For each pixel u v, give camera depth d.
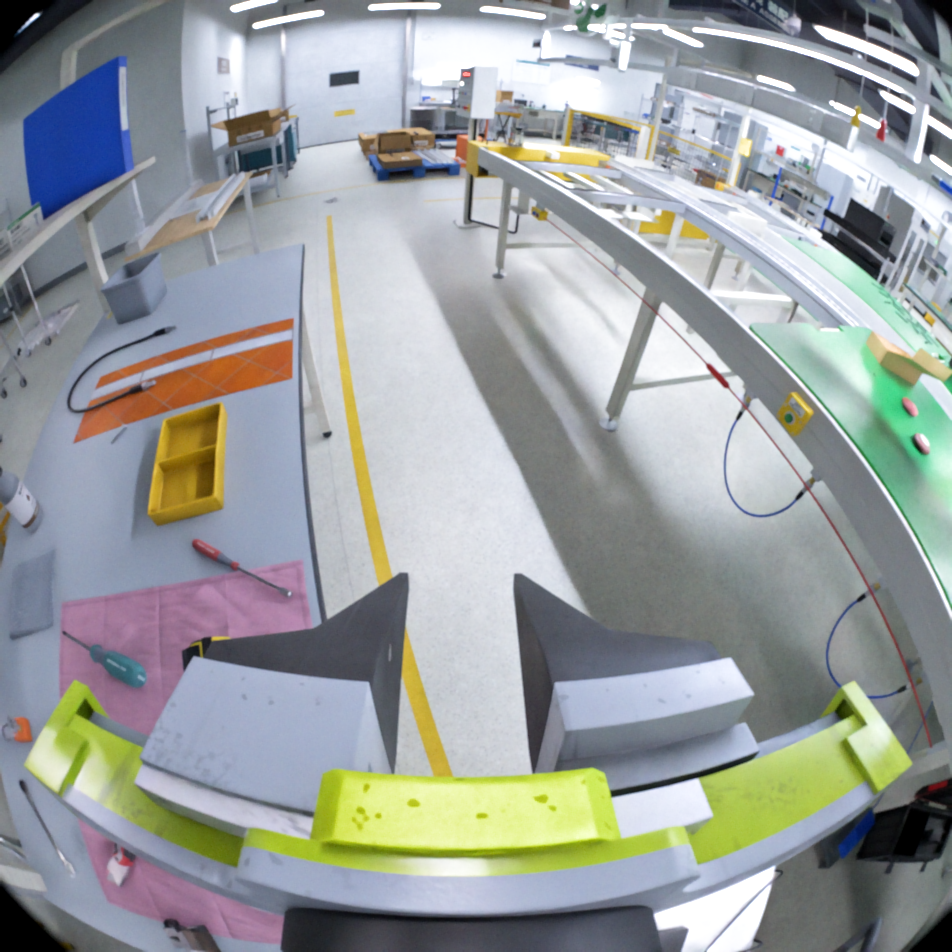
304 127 6.051
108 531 0.477
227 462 0.580
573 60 1.627
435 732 1.027
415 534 1.420
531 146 2.376
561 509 1.525
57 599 0.387
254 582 0.470
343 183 4.162
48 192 0.380
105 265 3.067
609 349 2.177
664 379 1.669
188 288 0.937
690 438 1.809
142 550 0.470
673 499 1.588
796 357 0.886
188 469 0.560
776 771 0.054
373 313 2.240
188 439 0.597
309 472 1.542
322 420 1.579
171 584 0.448
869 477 0.668
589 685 0.070
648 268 1.240
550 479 1.606
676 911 0.286
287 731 0.056
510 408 1.828
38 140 0.257
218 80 3.222
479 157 2.261
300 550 0.506
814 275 1.682
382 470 1.574
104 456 0.562
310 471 1.545
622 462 1.686
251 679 0.065
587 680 0.071
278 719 0.058
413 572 1.333
